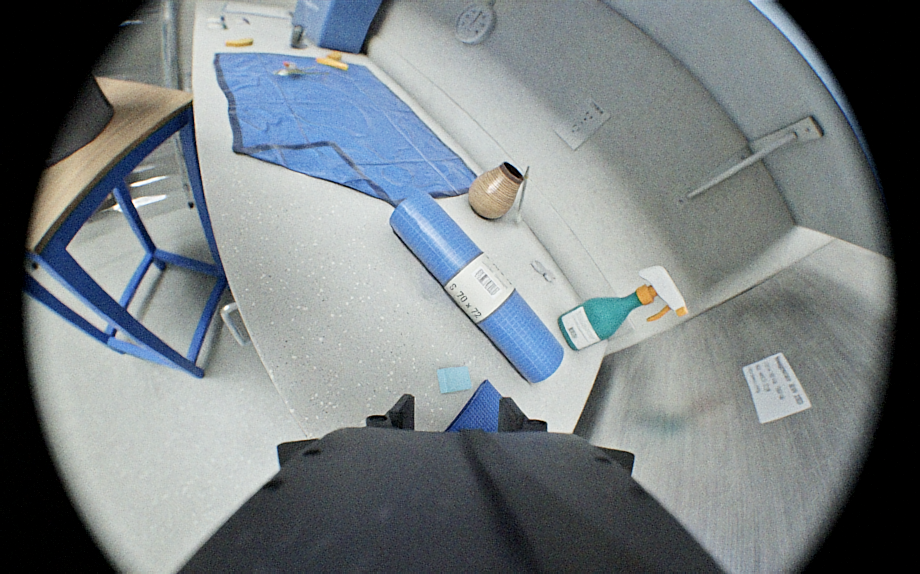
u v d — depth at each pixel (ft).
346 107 1.432
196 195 1.490
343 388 0.733
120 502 0.912
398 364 0.877
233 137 0.833
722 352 0.918
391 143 1.491
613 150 1.389
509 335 1.024
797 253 0.787
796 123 0.353
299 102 1.198
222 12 1.203
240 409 2.366
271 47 1.337
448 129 2.051
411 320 0.991
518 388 1.134
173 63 1.516
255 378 2.642
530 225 1.967
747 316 0.924
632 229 1.524
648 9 0.631
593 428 1.241
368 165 1.265
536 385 1.207
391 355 0.878
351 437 0.236
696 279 1.332
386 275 1.020
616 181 1.467
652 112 1.114
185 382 2.057
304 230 0.891
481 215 1.605
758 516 0.283
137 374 1.667
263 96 1.049
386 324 0.923
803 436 0.317
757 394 0.581
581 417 1.419
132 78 1.202
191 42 1.534
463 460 0.194
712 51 0.526
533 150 1.746
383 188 1.241
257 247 0.750
